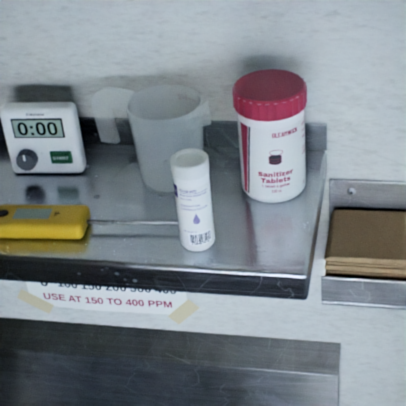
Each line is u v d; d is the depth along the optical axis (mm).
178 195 753
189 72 886
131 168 904
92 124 938
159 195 860
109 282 793
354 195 926
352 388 1093
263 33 847
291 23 836
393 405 1097
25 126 874
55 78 920
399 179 910
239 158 904
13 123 874
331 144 902
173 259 777
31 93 936
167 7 850
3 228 812
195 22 854
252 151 809
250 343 1072
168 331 1095
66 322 1122
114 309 1090
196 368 1081
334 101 874
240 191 855
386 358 1054
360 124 883
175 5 848
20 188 890
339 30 831
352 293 877
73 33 886
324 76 860
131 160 917
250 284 763
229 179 874
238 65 871
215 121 909
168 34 866
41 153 892
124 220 813
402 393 1082
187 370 1086
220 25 851
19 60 916
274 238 790
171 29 863
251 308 1050
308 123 891
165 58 882
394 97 859
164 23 861
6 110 871
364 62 844
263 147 800
